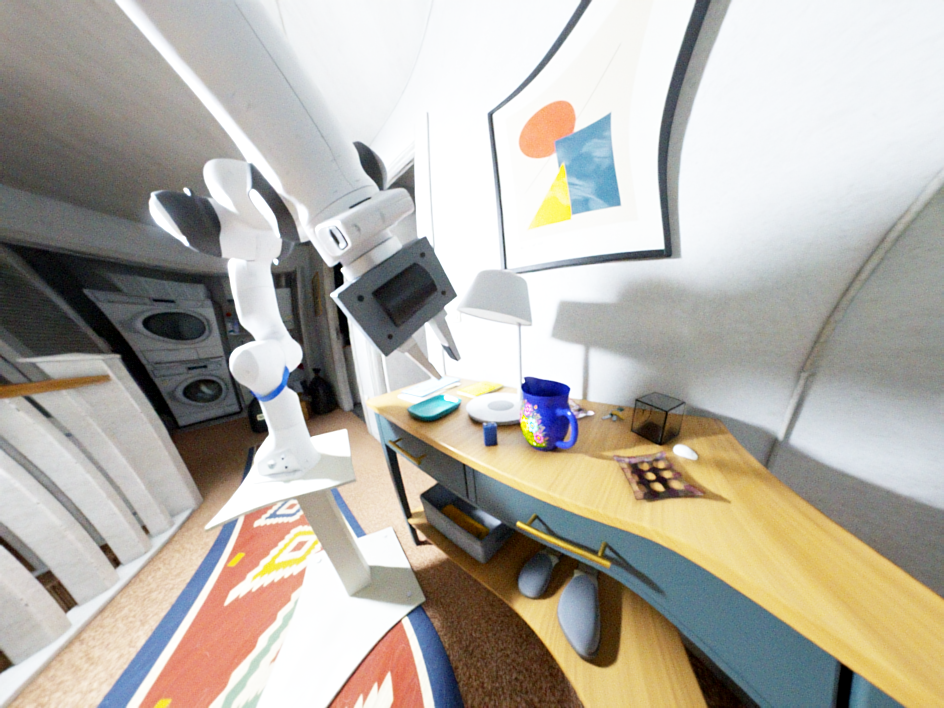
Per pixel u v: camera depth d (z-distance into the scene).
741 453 0.277
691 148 0.339
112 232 1.704
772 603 0.151
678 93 0.330
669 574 0.203
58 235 1.613
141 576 0.784
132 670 0.592
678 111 0.343
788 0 0.292
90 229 1.664
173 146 1.128
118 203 1.569
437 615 0.577
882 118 0.265
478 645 0.509
